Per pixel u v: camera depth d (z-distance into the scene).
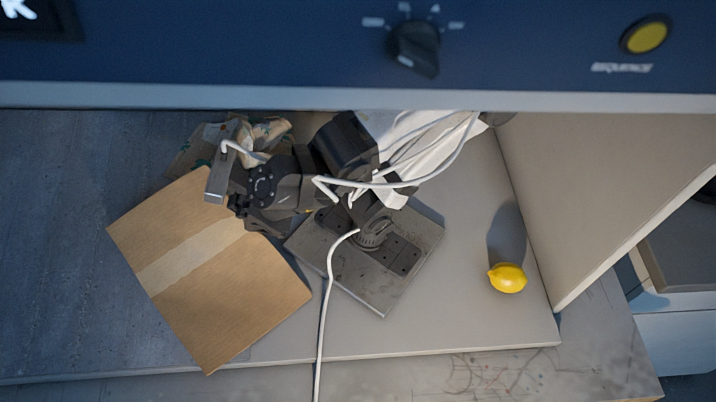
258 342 0.889
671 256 1.105
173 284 0.906
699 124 0.660
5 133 1.037
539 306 0.997
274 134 1.093
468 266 1.022
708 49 0.394
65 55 0.335
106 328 0.866
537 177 1.040
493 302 0.988
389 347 0.915
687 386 1.932
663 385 1.922
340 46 0.353
